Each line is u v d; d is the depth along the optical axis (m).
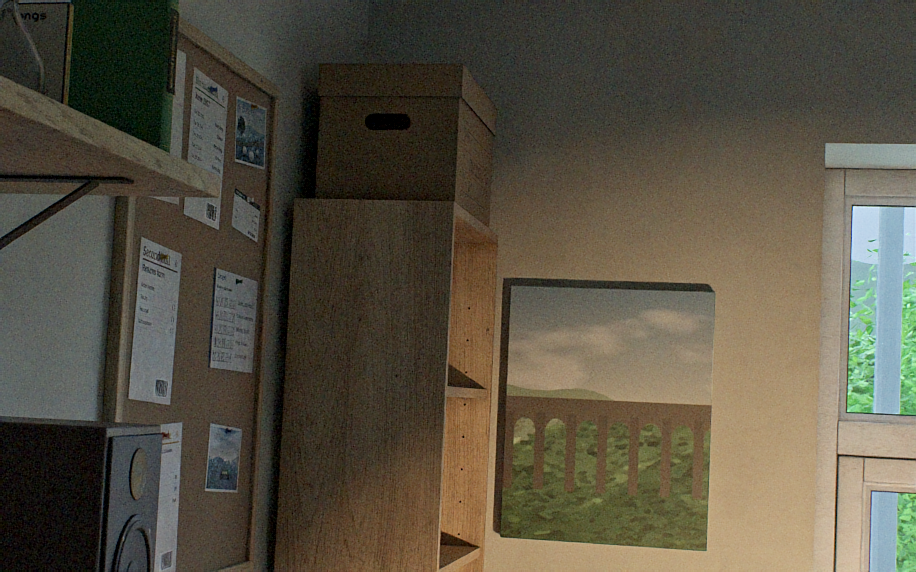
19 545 1.307
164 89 1.453
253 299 2.404
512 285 2.991
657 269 2.968
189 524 2.153
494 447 3.008
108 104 1.470
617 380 2.932
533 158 3.038
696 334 2.907
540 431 2.956
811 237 2.911
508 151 3.050
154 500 1.445
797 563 2.869
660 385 2.914
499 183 3.048
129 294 1.894
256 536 2.502
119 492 1.336
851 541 3.152
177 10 1.471
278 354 2.590
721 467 2.912
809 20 2.944
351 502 2.519
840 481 3.166
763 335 2.915
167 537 2.068
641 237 2.980
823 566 3.145
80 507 1.303
